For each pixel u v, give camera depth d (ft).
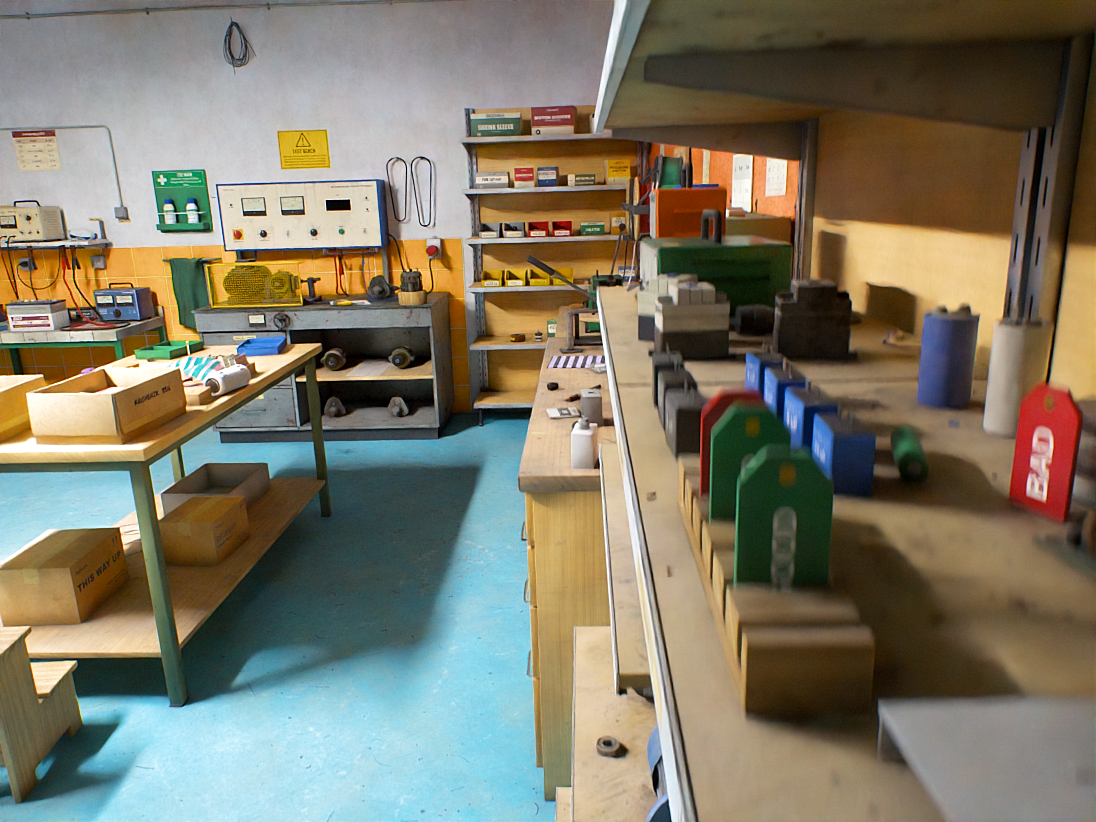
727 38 1.990
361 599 10.206
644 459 1.828
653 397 2.258
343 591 10.427
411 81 16.899
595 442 6.139
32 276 18.212
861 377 2.534
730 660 1.008
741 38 1.995
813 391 1.874
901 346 2.932
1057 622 1.110
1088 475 1.467
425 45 16.707
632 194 13.438
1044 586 1.209
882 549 1.346
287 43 16.781
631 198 13.754
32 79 17.127
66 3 16.713
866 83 2.212
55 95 17.197
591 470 6.028
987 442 1.875
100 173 17.594
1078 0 1.676
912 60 2.193
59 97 17.205
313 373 12.282
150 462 7.642
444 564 11.103
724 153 8.227
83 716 8.036
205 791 6.965
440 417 16.724
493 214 17.501
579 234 17.119
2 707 6.691
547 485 5.967
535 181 17.292
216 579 9.482
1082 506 1.496
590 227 16.639
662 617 1.153
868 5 1.664
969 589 1.206
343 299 17.090
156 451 7.555
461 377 18.514
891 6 1.681
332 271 17.969
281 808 6.745
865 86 2.214
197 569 9.754
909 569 1.274
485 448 16.092
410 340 18.229
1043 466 1.439
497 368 18.396
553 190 16.163
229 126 17.251
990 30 1.987
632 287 3.903
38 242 17.158
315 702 8.149
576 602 6.248
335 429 16.789
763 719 0.927
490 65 16.768
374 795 6.860
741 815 0.787
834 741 0.887
